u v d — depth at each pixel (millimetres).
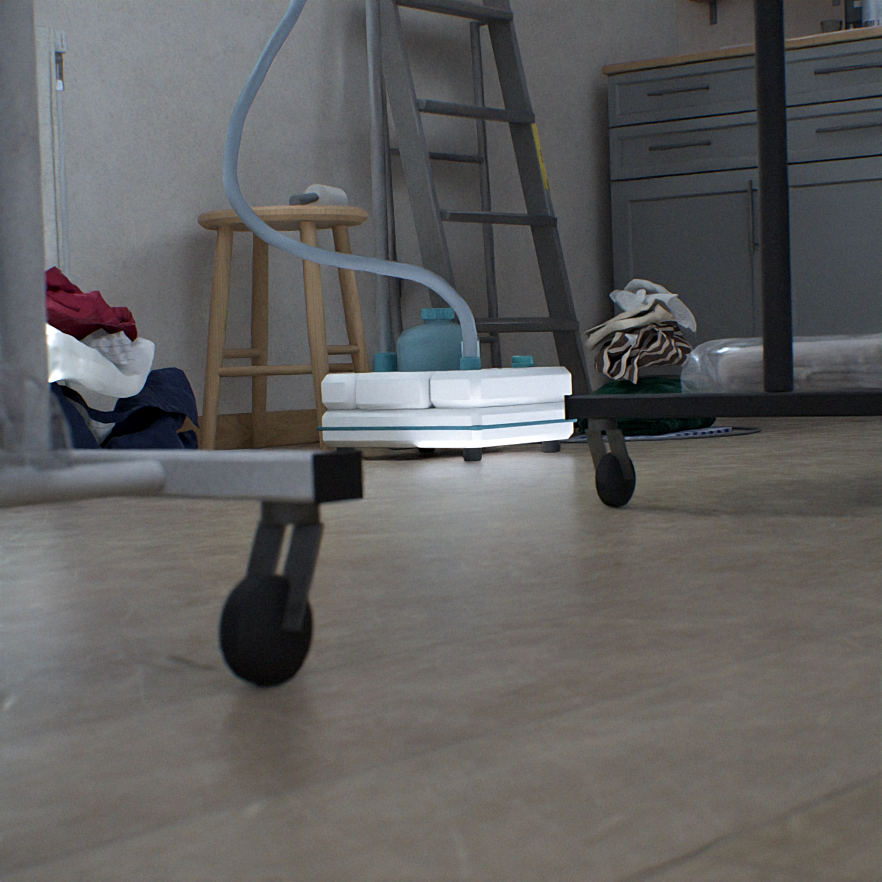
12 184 1178
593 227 4873
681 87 4688
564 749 856
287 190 4001
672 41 5164
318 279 3590
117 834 729
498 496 2366
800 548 1653
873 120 4387
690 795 760
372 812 750
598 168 4890
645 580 1464
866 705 934
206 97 3820
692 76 4667
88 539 1973
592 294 4869
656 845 686
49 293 2934
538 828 716
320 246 4079
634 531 1856
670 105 4709
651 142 4748
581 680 1032
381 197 3395
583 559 1625
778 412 1981
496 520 2030
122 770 844
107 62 3620
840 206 4448
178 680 1078
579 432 3975
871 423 4048
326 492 1034
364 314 4189
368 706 977
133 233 3670
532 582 1476
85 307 2948
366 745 880
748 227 4596
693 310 4700
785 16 4986
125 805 776
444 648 1161
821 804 738
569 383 3327
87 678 1095
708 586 1415
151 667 1127
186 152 3778
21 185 1179
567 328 4257
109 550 1848
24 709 1003
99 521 2196
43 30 3334
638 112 4761
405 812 748
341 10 4132
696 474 2643
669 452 3212
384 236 3400
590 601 1354
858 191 4419
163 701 1012
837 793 755
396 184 4273
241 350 3755
